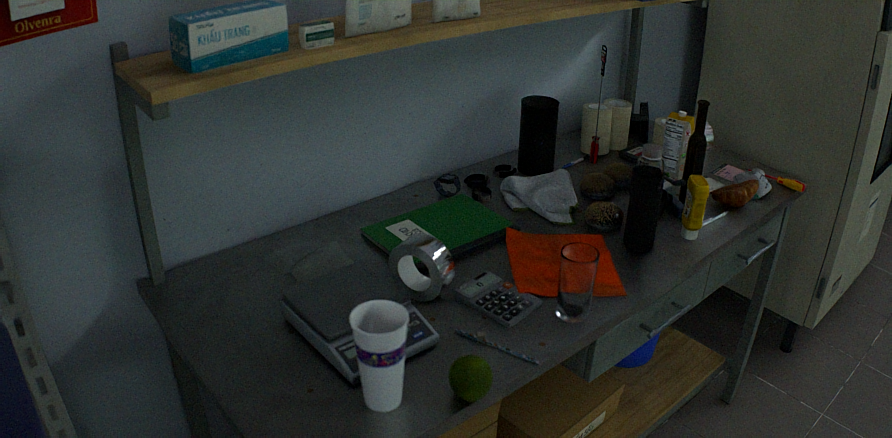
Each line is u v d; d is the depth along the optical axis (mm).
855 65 1979
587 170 1934
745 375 2418
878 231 2715
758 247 1864
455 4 1386
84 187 1266
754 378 2401
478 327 1306
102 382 1439
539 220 1675
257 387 1138
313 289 1298
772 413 2229
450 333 1288
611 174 1833
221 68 1108
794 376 2397
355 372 1149
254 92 1453
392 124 1739
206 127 1407
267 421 1068
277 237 1581
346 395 1133
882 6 1851
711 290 1723
